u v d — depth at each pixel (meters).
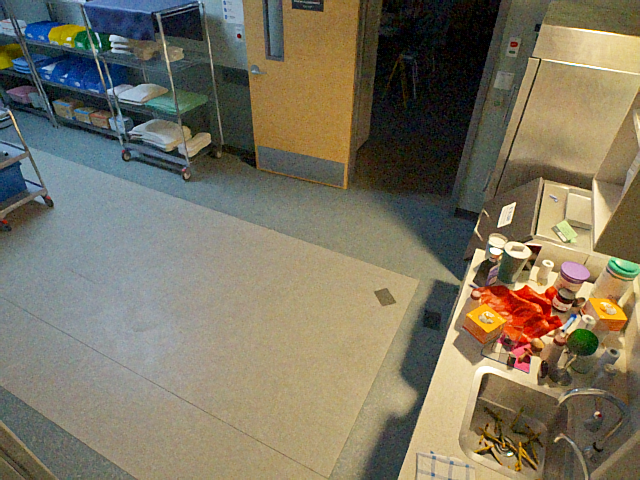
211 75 4.009
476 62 7.158
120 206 3.713
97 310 2.788
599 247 1.210
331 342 2.623
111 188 3.936
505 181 2.463
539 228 1.913
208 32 3.649
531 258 1.778
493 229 2.131
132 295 2.898
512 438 1.403
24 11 4.700
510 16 2.647
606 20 2.053
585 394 1.083
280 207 3.738
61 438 2.127
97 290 2.928
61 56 4.651
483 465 1.193
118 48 3.750
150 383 2.381
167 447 2.106
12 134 4.786
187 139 4.179
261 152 4.077
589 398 1.358
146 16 3.182
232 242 3.355
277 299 2.893
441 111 5.474
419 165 4.362
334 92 3.425
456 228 3.544
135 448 2.098
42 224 3.496
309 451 2.105
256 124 3.905
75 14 4.365
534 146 2.275
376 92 5.961
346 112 3.491
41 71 4.507
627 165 1.436
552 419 1.401
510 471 1.180
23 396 2.301
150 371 2.441
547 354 1.445
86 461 2.044
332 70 3.321
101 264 3.133
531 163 2.335
